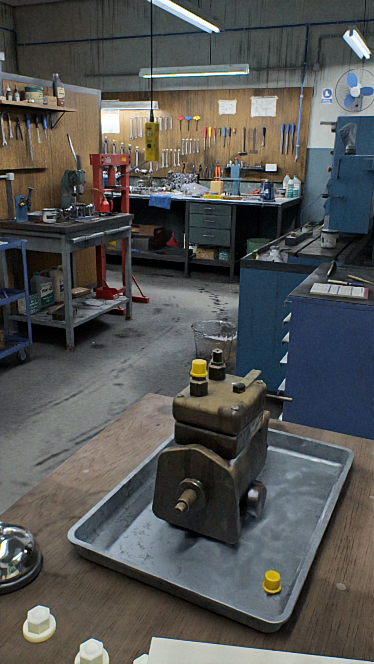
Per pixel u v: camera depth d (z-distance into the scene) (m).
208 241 6.083
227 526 0.655
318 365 2.065
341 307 1.967
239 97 6.439
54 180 4.464
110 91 7.119
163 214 7.316
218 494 0.647
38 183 4.289
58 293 4.424
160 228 7.163
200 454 0.643
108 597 0.591
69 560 0.643
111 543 0.670
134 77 6.931
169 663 0.239
